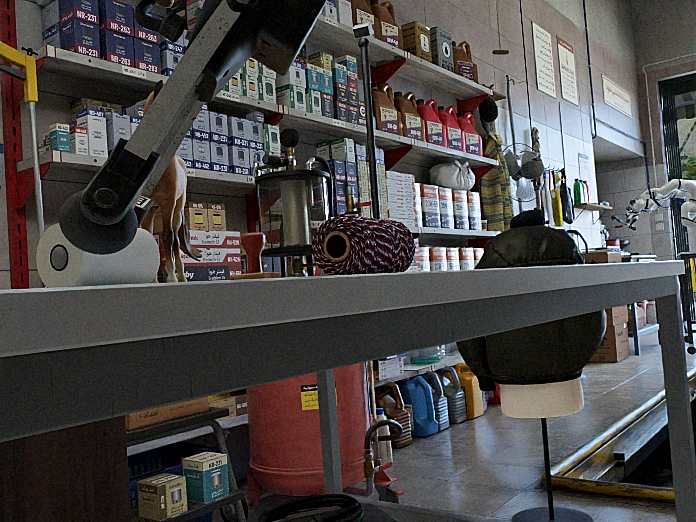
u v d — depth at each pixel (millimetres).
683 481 1197
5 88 2050
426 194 3785
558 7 6348
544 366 1893
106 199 343
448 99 4413
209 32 395
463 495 2316
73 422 287
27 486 1197
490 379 2058
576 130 6466
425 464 2750
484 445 2994
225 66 416
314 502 1345
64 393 284
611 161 8718
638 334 5724
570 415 3495
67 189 2212
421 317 515
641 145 8465
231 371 359
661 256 8446
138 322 305
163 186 534
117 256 379
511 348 1896
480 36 4894
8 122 2048
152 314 311
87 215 341
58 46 2121
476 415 3587
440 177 3960
